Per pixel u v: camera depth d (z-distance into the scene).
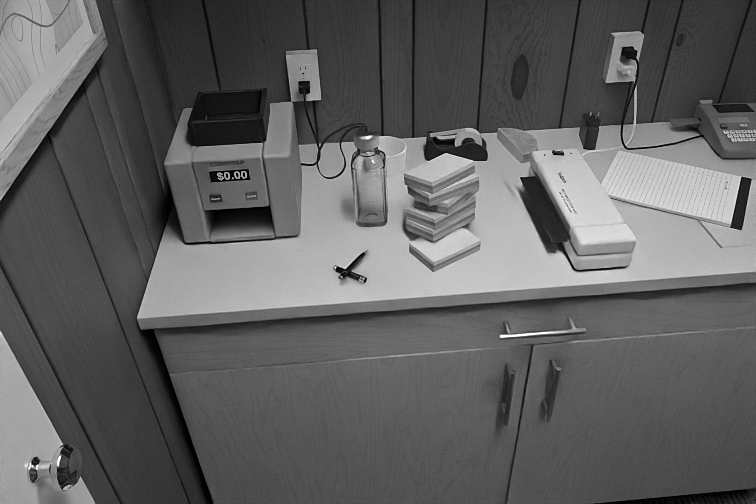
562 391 1.426
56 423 0.847
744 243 1.294
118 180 1.145
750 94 1.692
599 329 1.313
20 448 0.469
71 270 0.926
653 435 1.559
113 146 1.132
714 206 1.384
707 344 1.370
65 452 0.479
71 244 0.932
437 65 1.570
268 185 1.263
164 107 1.479
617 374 1.406
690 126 1.693
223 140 1.258
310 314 1.199
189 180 1.240
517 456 1.564
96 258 1.024
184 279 1.253
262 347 1.263
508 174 1.527
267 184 1.263
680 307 1.294
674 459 1.631
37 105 0.837
